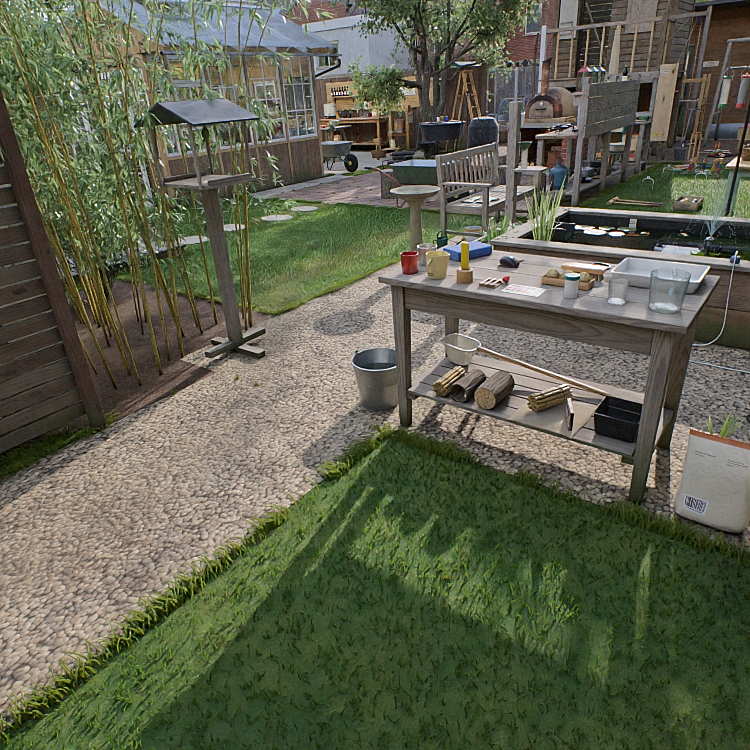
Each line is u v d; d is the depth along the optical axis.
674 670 1.607
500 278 2.376
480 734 1.483
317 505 2.348
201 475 2.581
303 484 2.476
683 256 3.455
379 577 1.982
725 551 1.979
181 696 1.628
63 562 2.136
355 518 2.263
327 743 1.486
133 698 1.632
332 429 2.866
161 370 3.557
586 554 2.020
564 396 2.475
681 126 14.337
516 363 2.744
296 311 4.466
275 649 1.748
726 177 8.688
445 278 2.422
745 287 3.262
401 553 2.078
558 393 2.476
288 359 3.661
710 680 1.577
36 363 2.702
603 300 2.072
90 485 2.563
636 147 9.487
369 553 2.087
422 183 7.746
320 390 3.252
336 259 5.730
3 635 1.853
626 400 2.326
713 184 8.275
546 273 2.275
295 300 4.715
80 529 2.298
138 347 3.996
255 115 3.231
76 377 2.848
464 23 12.672
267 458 2.671
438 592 1.908
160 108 3.076
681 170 9.514
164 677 1.685
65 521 2.348
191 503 2.405
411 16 13.225
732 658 1.632
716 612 1.773
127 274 5.661
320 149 11.241
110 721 1.574
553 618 1.773
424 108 13.047
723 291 3.337
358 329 4.051
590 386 2.573
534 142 10.730
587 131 6.918
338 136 16.251
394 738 1.487
